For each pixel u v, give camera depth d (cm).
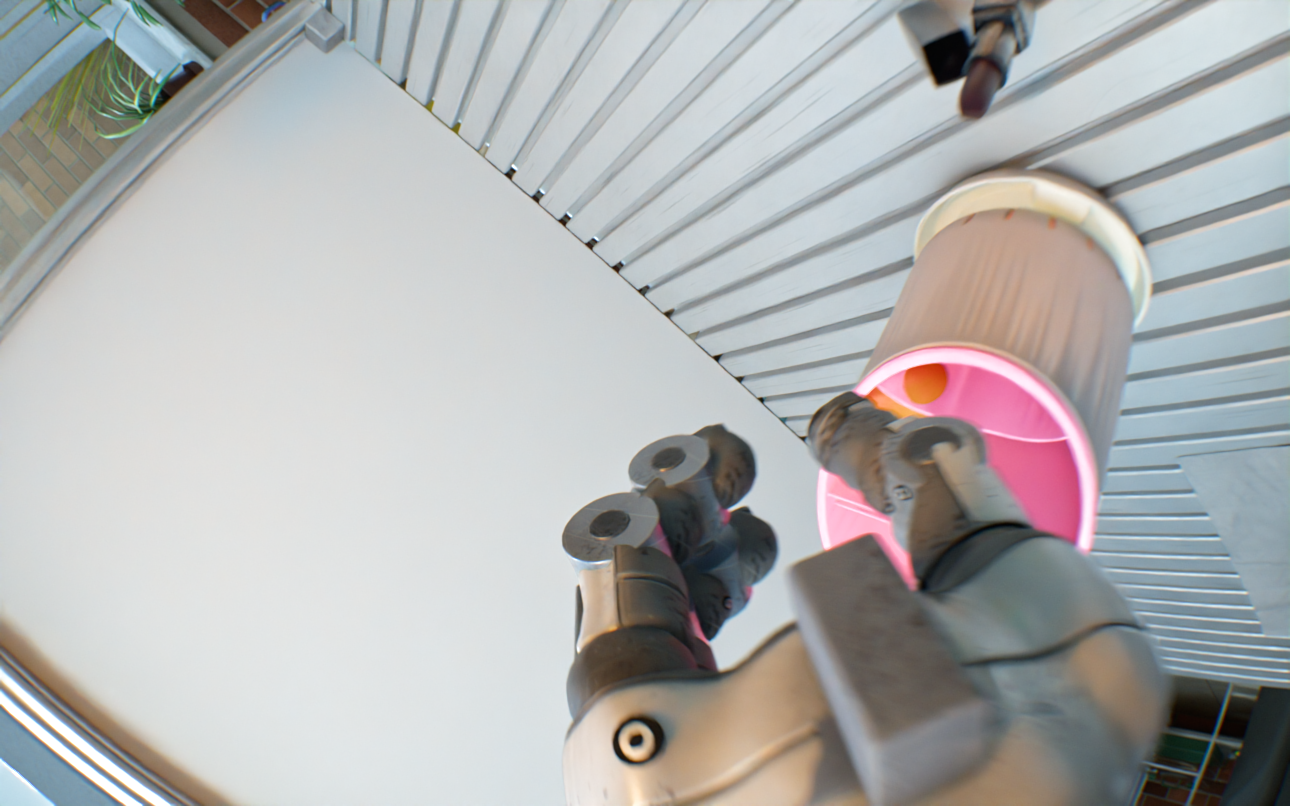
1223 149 19.1
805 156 37.0
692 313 61.1
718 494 15.2
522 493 56.9
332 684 48.1
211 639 45.6
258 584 47.9
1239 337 23.5
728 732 8.3
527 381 59.0
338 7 54.7
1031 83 24.8
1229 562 34.1
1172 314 26.2
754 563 16.1
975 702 5.2
